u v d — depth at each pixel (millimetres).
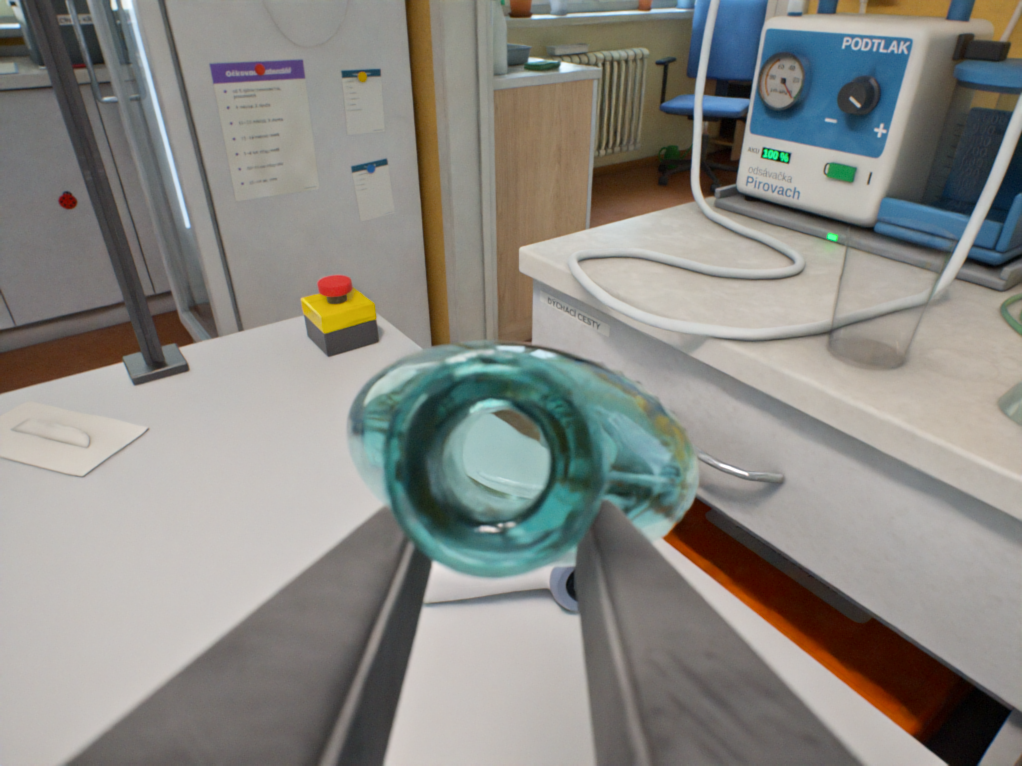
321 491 610
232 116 1549
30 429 684
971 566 479
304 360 814
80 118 647
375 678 66
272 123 1607
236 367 800
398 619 78
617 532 96
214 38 1464
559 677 450
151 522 577
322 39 1595
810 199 793
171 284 2158
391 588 79
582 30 3840
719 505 664
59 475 630
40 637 478
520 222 2192
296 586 76
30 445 665
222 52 1484
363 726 62
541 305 796
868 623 780
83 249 2331
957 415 477
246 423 701
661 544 553
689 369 638
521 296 2332
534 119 2056
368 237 1882
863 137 723
